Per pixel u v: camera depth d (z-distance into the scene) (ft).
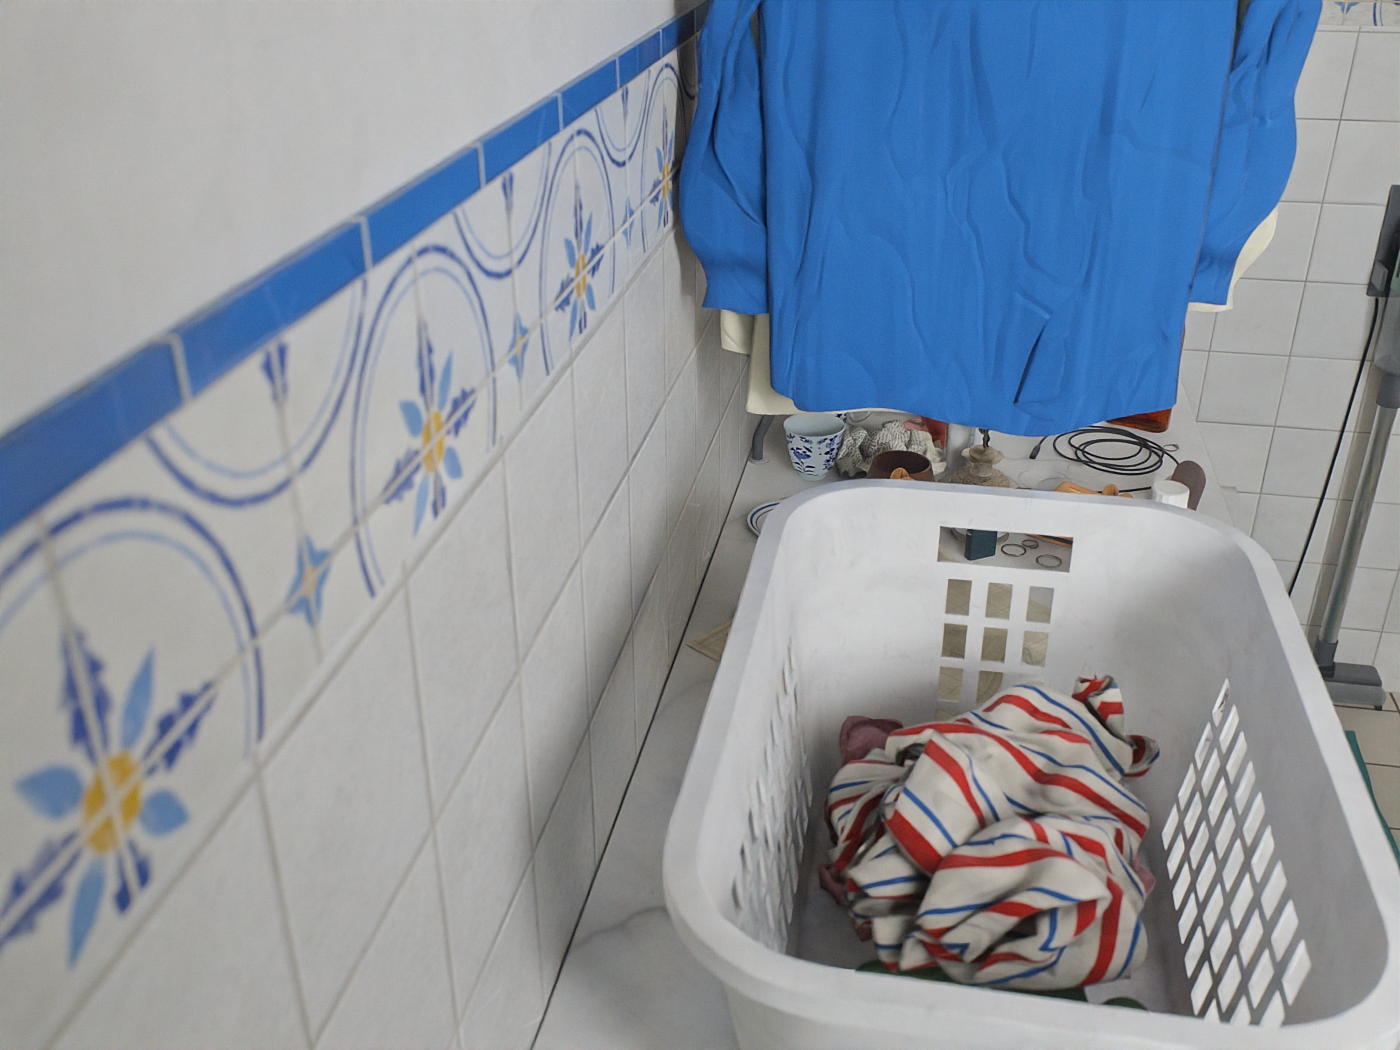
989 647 4.441
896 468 5.570
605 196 3.123
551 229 2.717
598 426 3.241
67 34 1.236
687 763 4.035
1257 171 3.505
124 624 1.359
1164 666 3.624
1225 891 2.994
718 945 2.184
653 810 3.843
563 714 3.140
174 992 1.515
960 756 2.930
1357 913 2.329
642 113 3.423
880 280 3.824
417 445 2.100
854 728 3.727
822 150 3.670
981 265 3.766
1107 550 3.641
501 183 2.390
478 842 2.579
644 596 3.967
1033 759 3.121
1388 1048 2.044
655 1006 3.203
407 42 1.997
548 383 2.788
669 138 3.775
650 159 3.558
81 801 1.312
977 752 3.072
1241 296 8.464
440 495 2.218
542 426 2.771
